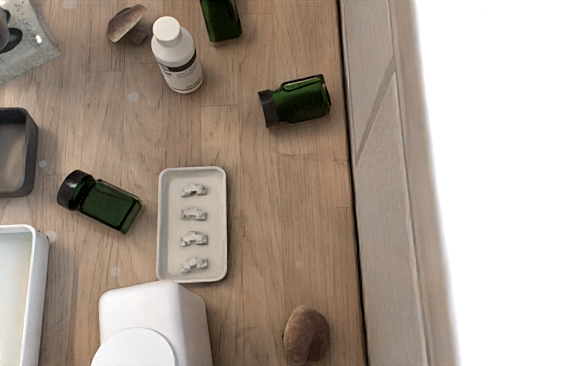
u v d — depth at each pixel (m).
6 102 0.643
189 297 0.485
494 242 0.200
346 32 0.642
